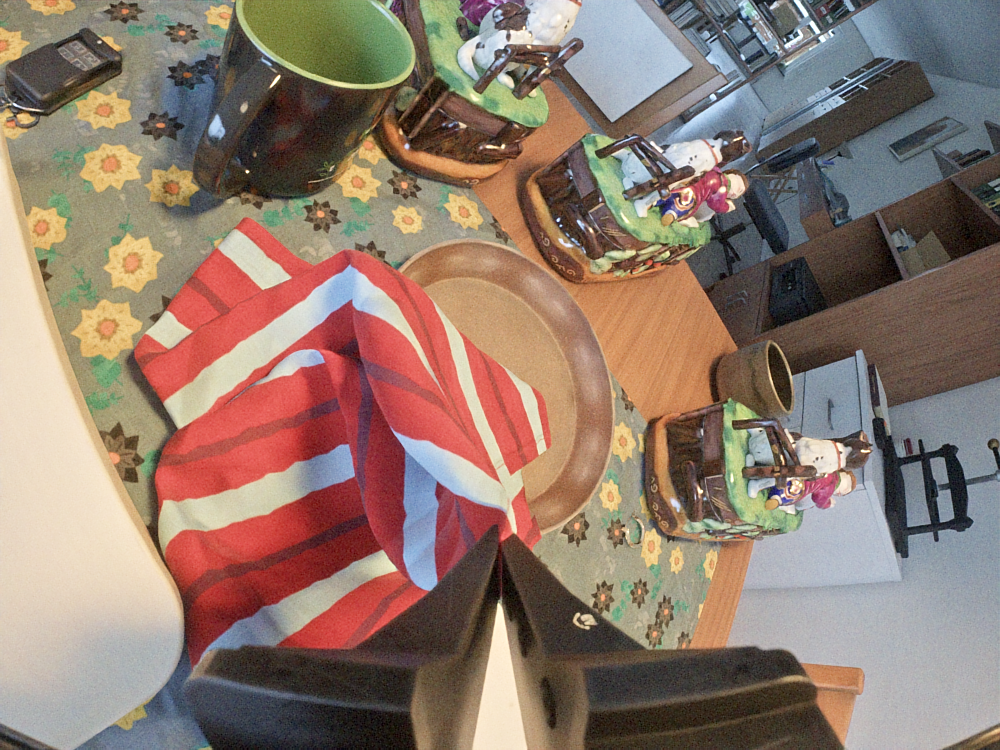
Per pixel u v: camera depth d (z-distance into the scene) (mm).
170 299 182
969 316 1067
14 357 100
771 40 7489
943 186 1376
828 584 1088
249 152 192
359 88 171
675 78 678
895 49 4772
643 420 375
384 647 62
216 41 226
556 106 456
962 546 849
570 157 325
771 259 2051
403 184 290
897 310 1217
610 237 321
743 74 8062
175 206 193
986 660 613
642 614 311
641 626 307
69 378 117
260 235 206
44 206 149
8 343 100
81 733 81
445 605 76
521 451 254
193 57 214
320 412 198
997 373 1084
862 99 3774
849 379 1140
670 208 338
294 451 190
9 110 141
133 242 175
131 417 159
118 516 111
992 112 2225
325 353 187
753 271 2086
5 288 102
